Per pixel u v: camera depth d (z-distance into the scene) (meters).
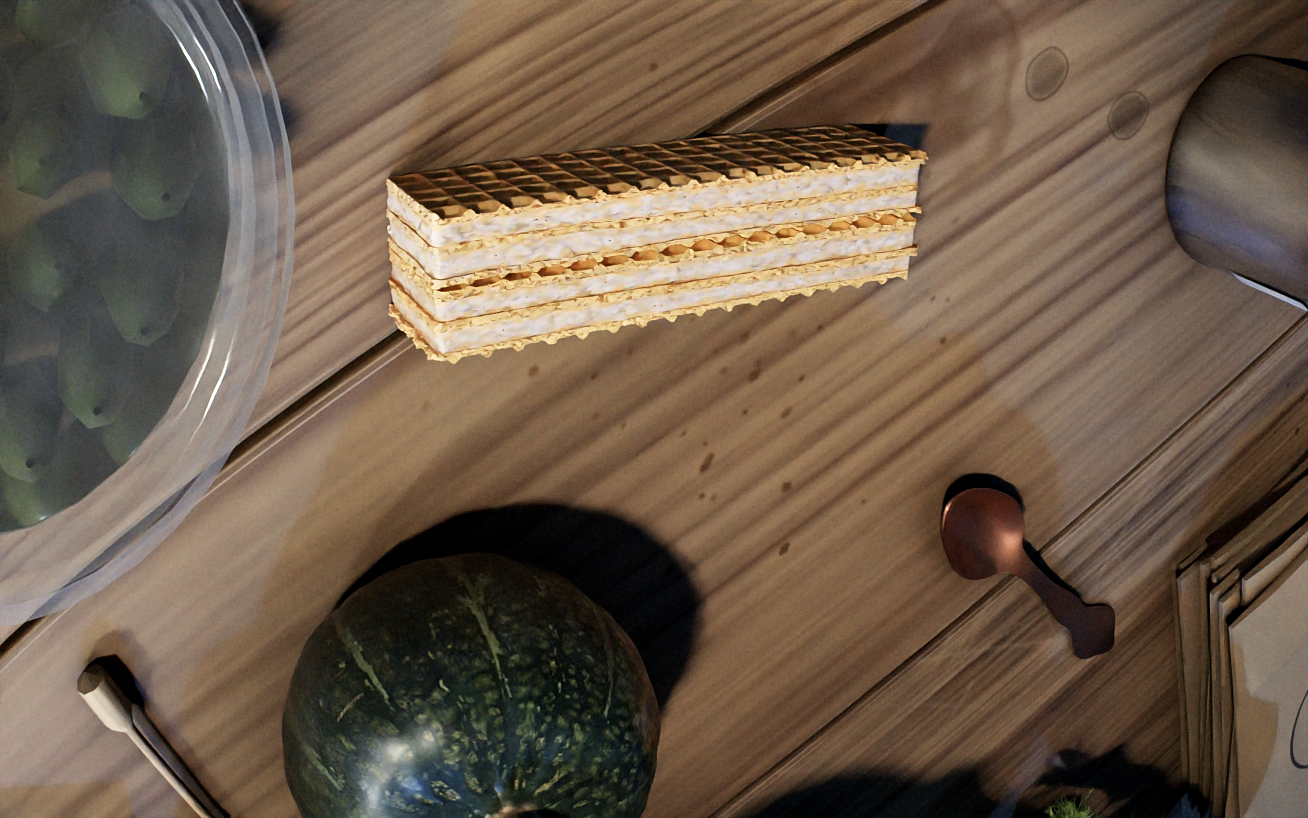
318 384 0.206
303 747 0.198
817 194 0.222
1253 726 0.416
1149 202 0.316
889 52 0.250
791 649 0.303
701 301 0.216
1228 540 0.390
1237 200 0.298
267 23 0.175
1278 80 0.298
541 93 0.210
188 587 0.203
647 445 0.254
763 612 0.292
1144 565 0.383
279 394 0.202
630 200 0.200
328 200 0.194
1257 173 0.291
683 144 0.227
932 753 0.356
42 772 0.192
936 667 0.340
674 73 0.223
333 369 0.207
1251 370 0.378
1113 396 0.339
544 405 0.236
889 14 0.246
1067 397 0.327
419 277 0.191
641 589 0.268
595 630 0.219
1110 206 0.308
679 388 0.253
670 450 0.258
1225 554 0.382
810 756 0.324
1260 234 0.295
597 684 0.212
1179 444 0.368
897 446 0.296
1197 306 0.347
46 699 0.189
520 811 0.206
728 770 0.307
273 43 0.177
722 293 0.218
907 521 0.309
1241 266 0.310
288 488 0.209
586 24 0.209
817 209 0.223
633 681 0.222
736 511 0.275
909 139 0.262
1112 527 0.364
